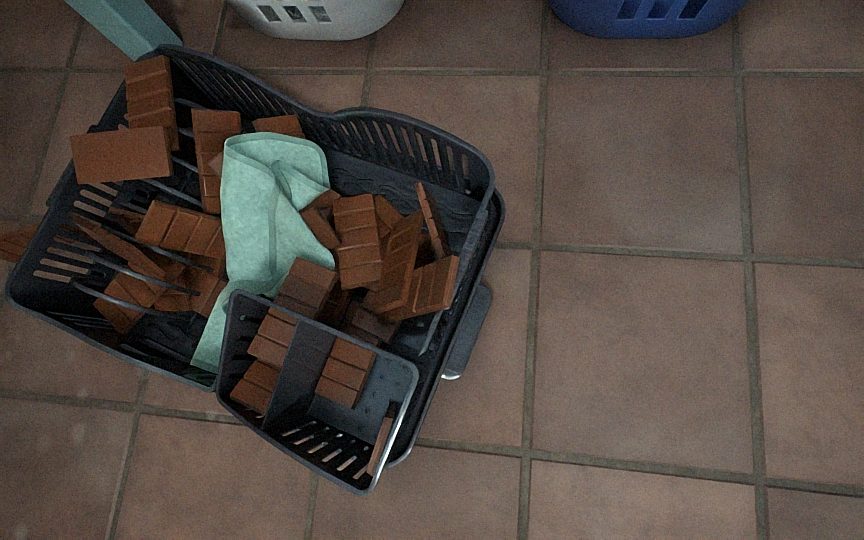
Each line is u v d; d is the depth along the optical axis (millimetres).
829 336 451
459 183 490
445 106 556
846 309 455
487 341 489
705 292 474
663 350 466
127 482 503
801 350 451
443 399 482
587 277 491
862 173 481
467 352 464
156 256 477
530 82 550
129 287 485
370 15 552
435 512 459
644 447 449
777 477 431
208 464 496
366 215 494
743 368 454
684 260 483
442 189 524
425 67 571
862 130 491
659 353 466
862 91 500
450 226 513
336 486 476
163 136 433
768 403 445
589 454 454
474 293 475
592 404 463
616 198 507
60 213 462
